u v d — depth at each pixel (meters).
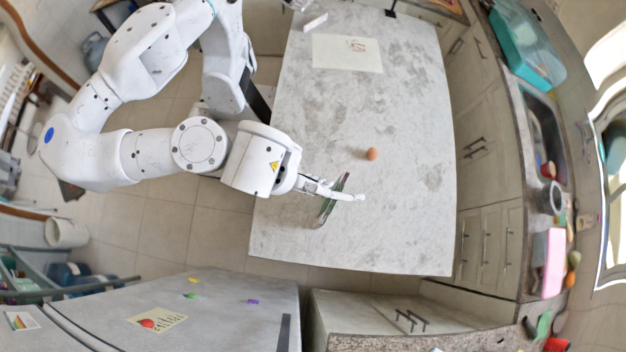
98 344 0.281
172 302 0.615
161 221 1.496
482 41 0.897
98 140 0.286
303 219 0.785
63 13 0.740
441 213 0.786
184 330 0.457
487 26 0.806
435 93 0.873
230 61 0.646
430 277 1.333
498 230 0.823
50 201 1.522
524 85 0.741
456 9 0.941
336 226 0.781
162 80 0.417
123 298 0.527
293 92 0.867
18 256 0.709
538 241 0.617
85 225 1.471
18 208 0.892
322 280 1.433
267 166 0.323
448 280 1.138
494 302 0.734
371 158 0.785
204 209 1.510
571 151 0.683
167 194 1.528
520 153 0.695
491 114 0.906
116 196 1.527
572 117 0.623
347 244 0.771
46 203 1.519
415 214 0.786
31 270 0.708
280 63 1.702
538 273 0.596
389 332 0.699
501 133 0.846
